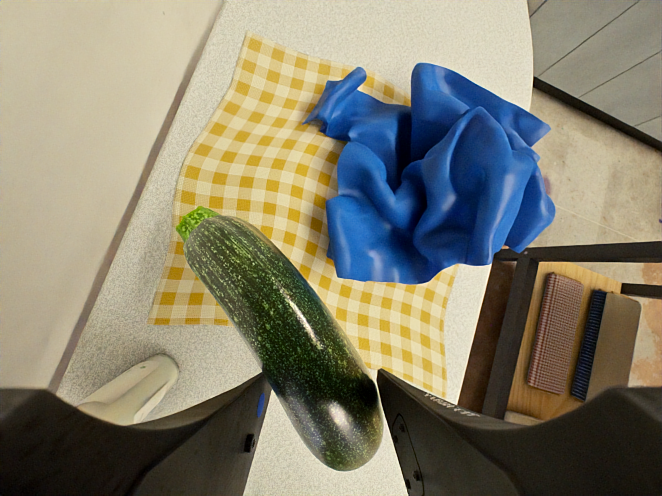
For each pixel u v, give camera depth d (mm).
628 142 1446
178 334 188
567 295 1014
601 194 1388
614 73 1108
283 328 92
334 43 224
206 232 97
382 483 207
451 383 223
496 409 976
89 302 307
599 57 1067
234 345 194
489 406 1004
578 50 1067
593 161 1393
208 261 93
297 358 92
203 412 64
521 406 996
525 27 262
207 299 192
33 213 211
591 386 972
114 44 230
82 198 251
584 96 1248
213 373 190
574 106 1386
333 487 200
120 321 182
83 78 214
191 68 347
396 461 210
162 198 192
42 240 226
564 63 1133
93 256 289
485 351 1205
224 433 69
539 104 1353
